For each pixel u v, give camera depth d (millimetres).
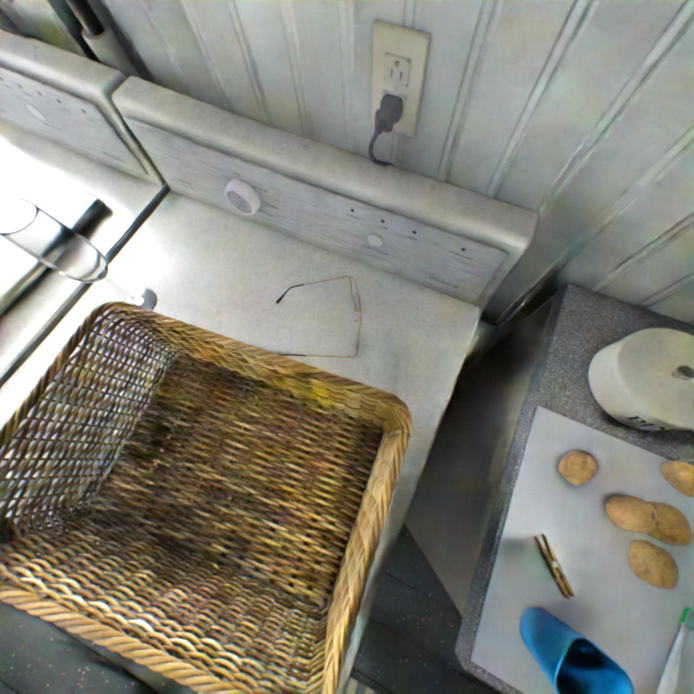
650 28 297
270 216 591
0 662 1163
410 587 1204
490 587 436
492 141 429
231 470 482
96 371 416
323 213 516
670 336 481
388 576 1216
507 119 399
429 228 446
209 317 572
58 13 510
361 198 466
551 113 376
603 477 479
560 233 509
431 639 1154
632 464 484
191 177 588
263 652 327
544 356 554
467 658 415
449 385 526
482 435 696
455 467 791
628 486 474
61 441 403
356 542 380
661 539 429
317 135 539
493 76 368
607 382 488
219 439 497
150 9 479
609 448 492
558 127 385
